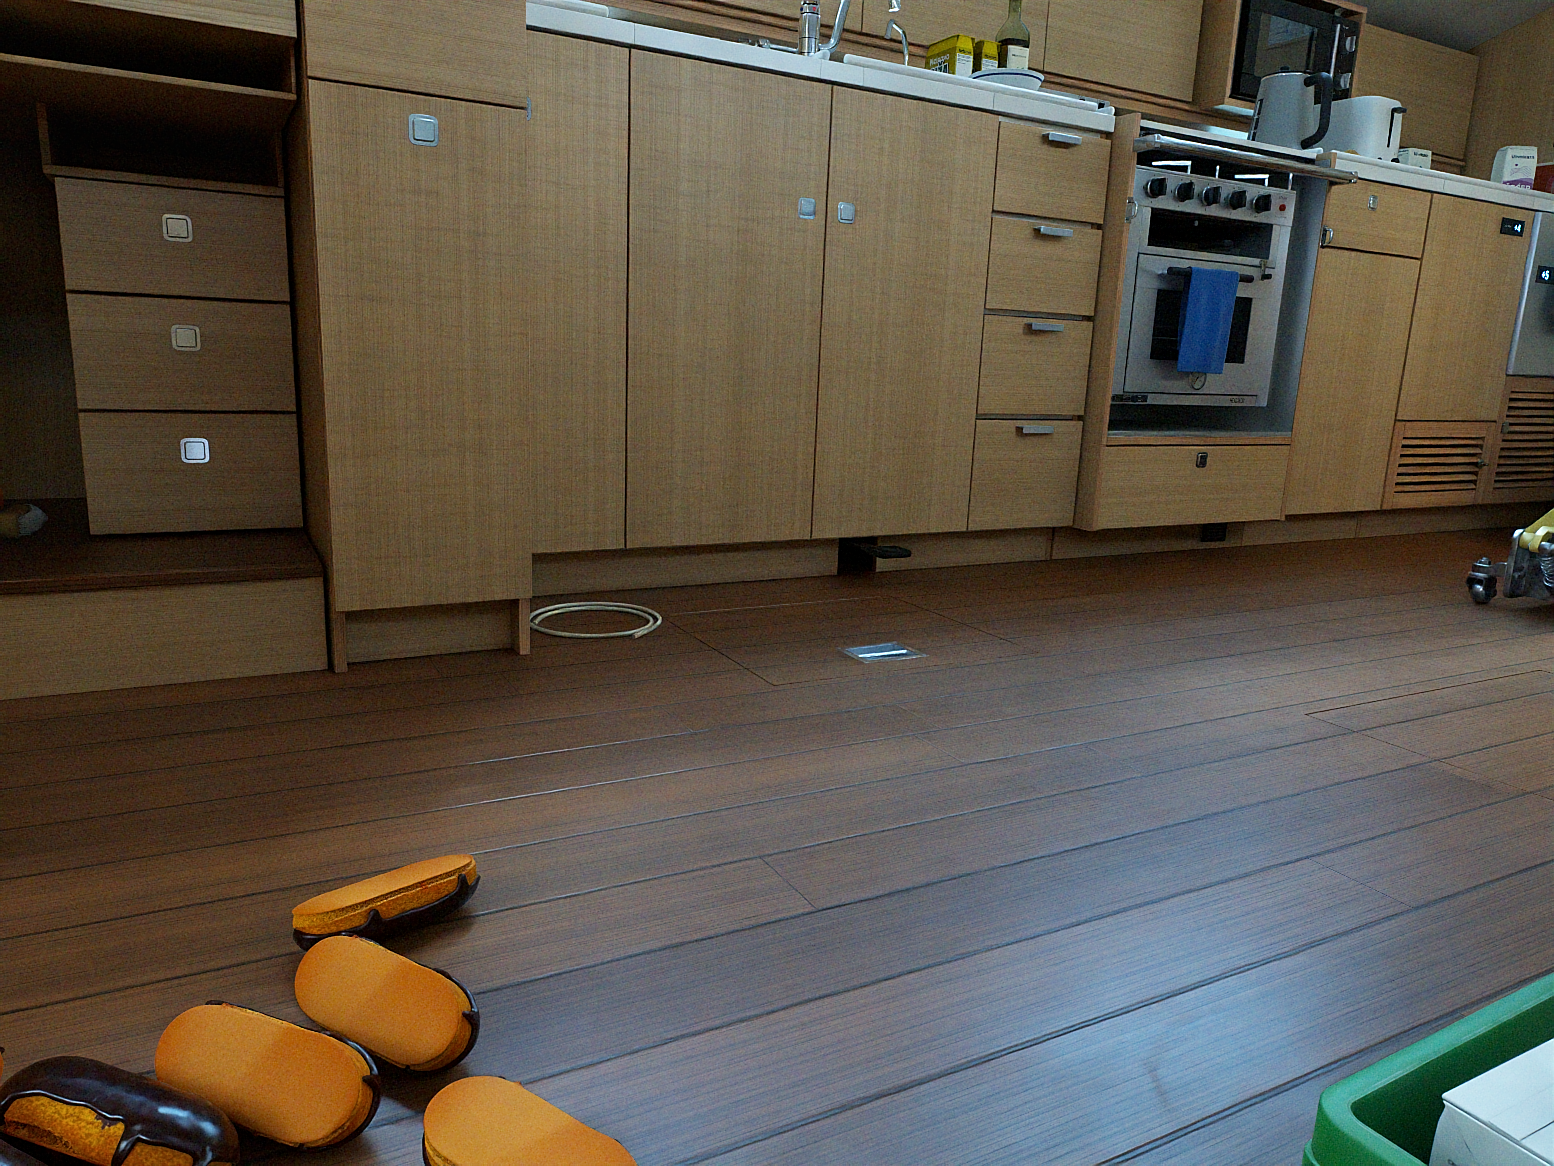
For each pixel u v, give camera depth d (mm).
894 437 2033
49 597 1219
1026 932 815
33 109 1353
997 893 872
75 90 1231
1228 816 1042
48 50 1298
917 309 1997
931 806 1036
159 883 833
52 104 1316
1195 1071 662
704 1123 599
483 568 1409
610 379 1745
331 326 1262
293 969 728
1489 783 1157
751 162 1781
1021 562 2319
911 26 2417
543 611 1715
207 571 1281
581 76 1623
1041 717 1310
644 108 1679
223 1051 582
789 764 1127
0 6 1124
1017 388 2148
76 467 1785
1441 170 3413
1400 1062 373
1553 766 1217
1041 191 2074
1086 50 2659
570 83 1618
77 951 738
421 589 1376
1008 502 2200
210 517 1493
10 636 1209
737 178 1775
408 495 1344
